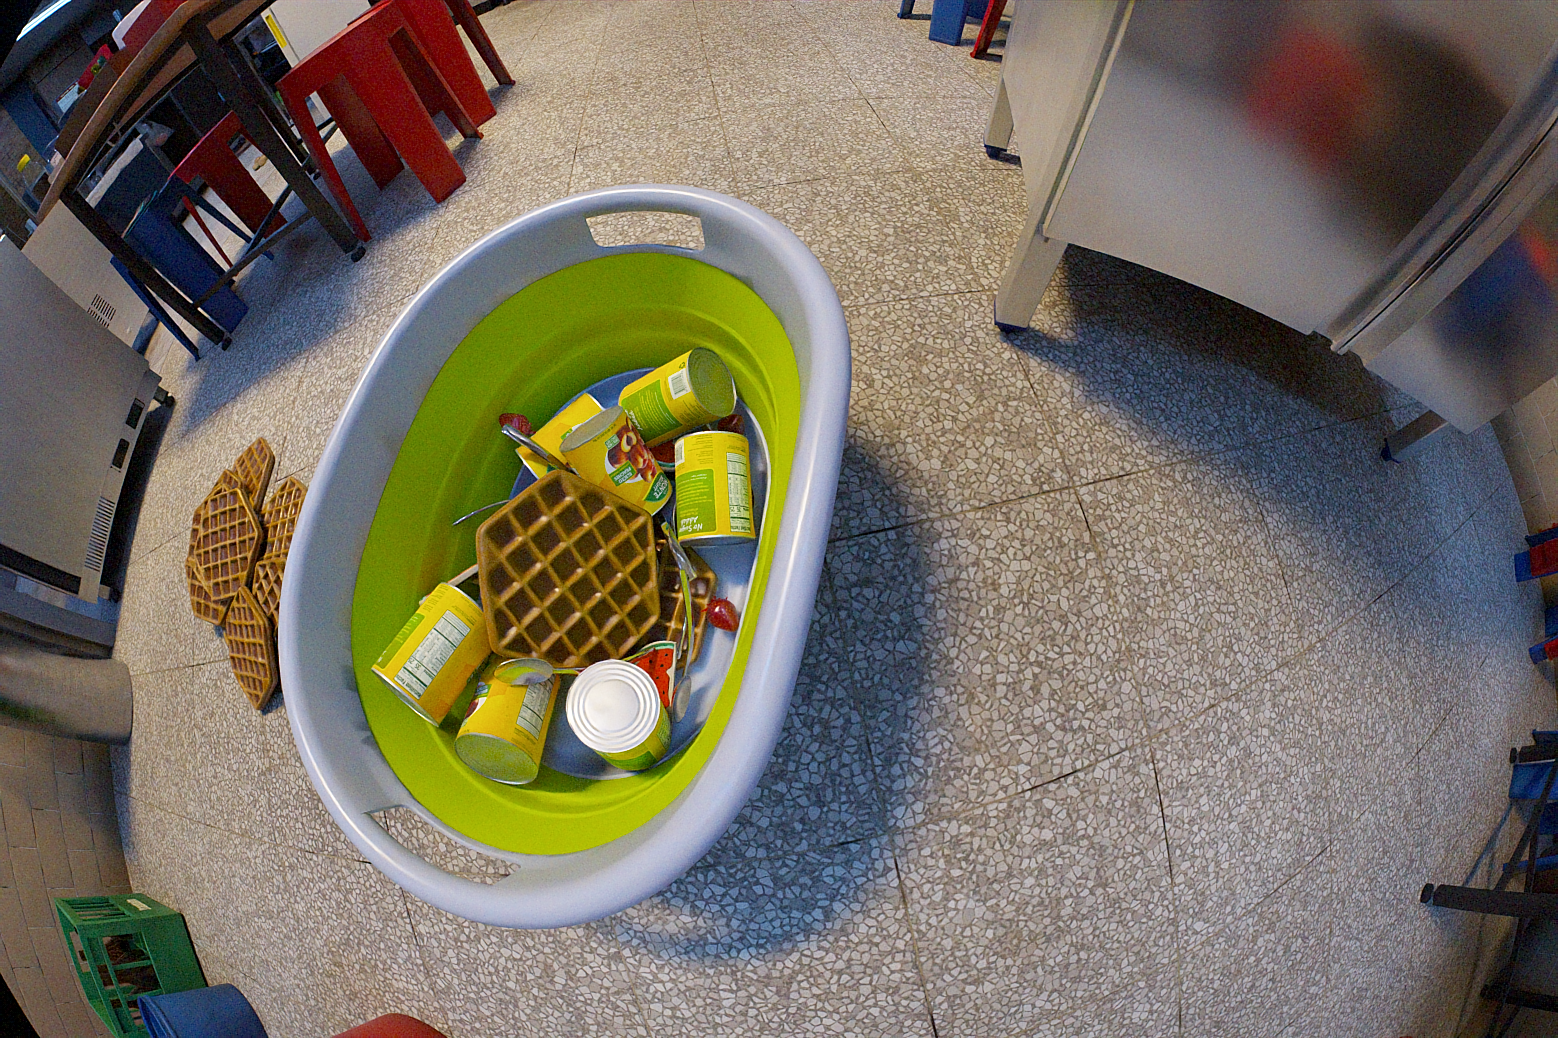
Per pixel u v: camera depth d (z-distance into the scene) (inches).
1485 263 6.87
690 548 20.39
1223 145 10.67
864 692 19.44
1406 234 8.97
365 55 17.44
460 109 30.48
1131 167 13.07
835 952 15.90
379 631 13.96
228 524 18.63
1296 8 5.01
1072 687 19.25
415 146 26.20
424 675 12.58
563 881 9.02
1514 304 6.80
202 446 24.67
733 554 21.06
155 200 13.92
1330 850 15.19
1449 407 14.37
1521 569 18.26
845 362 12.65
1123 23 8.56
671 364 19.07
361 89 19.23
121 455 19.97
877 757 18.60
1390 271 11.28
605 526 17.62
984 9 41.69
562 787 15.71
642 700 14.69
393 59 19.67
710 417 19.46
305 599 11.13
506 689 14.68
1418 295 11.17
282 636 10.12
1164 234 15.14
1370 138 7.02
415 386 15.10
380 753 11.50
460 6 27.65
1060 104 14.33
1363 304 13.60
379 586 14.29
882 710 19.20
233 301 27.94
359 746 10.92
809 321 13.31
